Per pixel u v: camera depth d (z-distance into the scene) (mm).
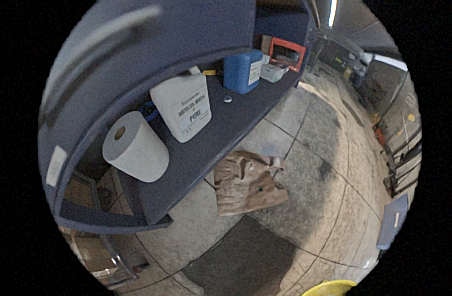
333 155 620
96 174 408
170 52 85
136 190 312
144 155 257
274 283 189
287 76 879
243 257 323
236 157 618
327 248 251
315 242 307
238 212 452
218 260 312
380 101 853
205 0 53
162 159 346
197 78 312
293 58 1358
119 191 447
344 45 2102
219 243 367
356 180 471
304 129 756
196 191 515
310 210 431
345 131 773
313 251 273
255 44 1044
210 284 207
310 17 241
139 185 325
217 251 343
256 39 987
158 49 72
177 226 401
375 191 334
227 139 454
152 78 90
